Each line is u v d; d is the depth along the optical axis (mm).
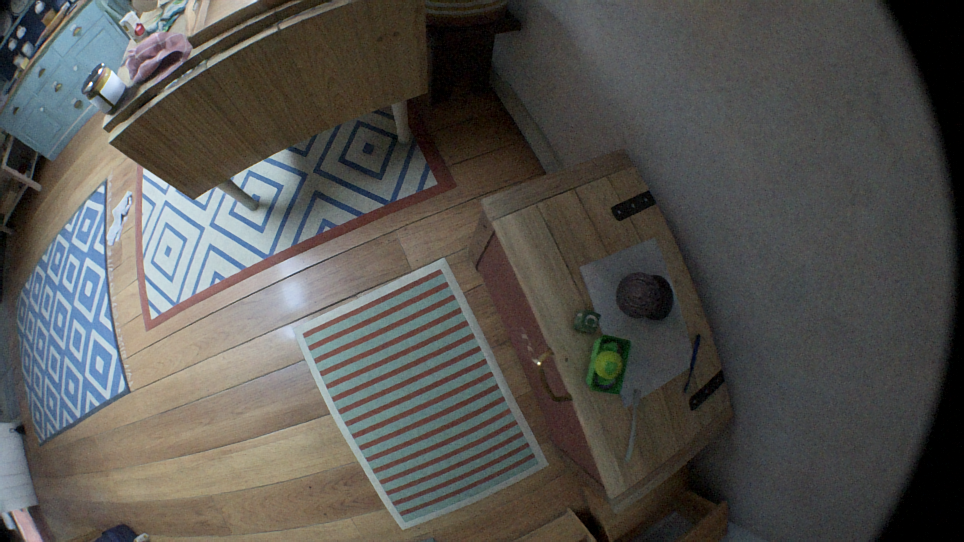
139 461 894
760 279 471
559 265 660
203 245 1131
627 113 696
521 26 908
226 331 1066
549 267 659
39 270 1051
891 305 142
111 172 1218
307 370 1051
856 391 213
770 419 468
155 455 915
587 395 603
